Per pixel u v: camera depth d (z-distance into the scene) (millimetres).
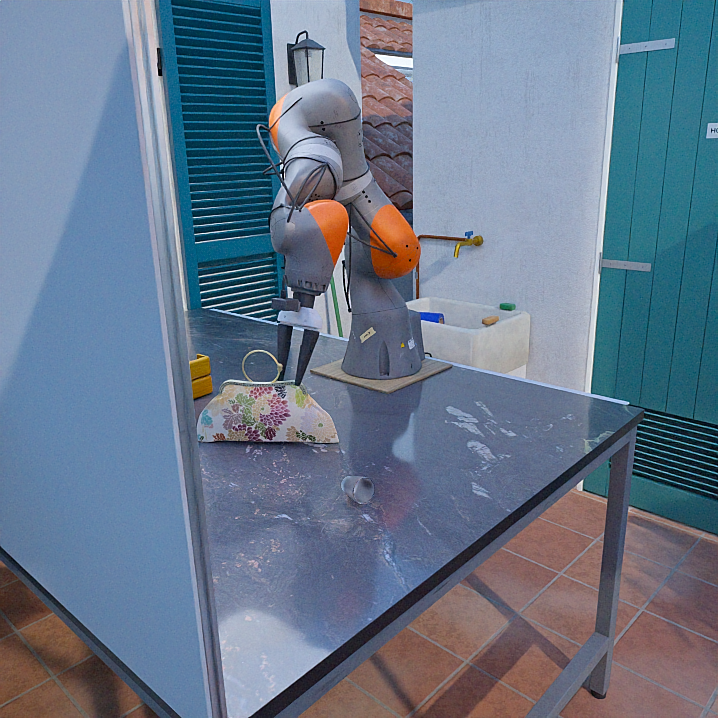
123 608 829
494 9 2792
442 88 3057
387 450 1472
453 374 1952
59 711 1916
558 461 1399
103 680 2024
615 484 1707
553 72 2681
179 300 611
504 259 3042
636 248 2618
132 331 641
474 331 2721
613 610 1812
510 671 2015
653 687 1941
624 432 1580
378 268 1837
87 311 697
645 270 2612
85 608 926
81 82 594
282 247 1412
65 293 723
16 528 1058
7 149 735
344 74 3449
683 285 2529
